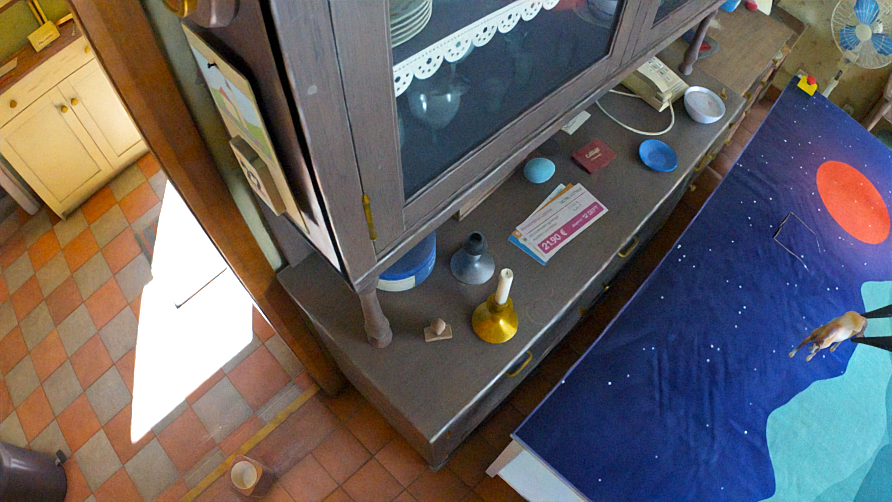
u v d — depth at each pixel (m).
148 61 0.515
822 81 2.401
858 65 1.943
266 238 0.962
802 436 0.957
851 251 1.219
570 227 1.122
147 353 1.834
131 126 2.150
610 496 0.906
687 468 0.931
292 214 0.621
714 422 0.980
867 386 1.013
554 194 1.168
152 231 2.117
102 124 2.001
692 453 0.947
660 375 1.034
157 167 2.317
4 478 1.176
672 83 1.359
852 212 1.294
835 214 1.285
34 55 1.546
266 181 0.566
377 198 0.578
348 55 0.391
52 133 1.795
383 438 1.738
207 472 1.624
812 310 1.120
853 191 1.340
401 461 1.699
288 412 1.761
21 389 1.690
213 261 2.053
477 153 0.695
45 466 1.430
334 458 1.691
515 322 1.002
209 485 1.601
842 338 0.830
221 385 1.795
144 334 1.874
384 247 0.671
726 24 1.712
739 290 1.143
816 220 1.267
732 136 2.567
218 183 0.750
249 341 1.892
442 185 0.680
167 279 2.000
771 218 1.260
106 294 1.953
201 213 0.764
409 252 0.993
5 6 1.419
